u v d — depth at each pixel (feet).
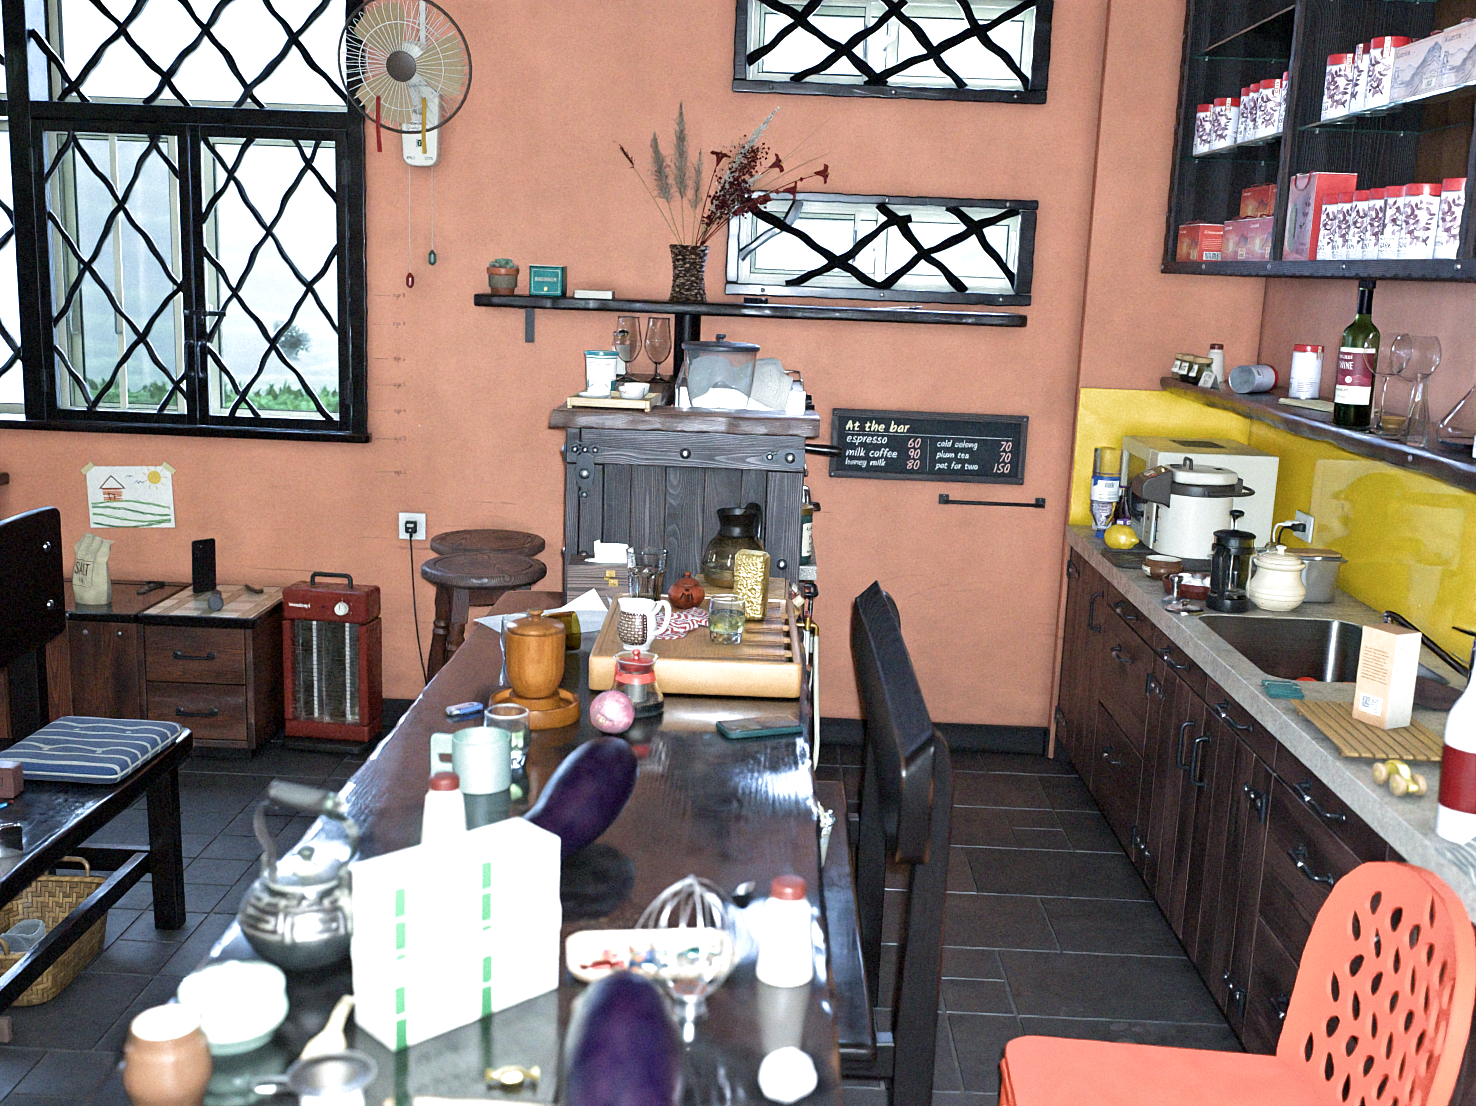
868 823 9.670
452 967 4.772
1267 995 8.695
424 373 14.747
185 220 14.431
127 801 9.444
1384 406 11.377
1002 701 15.267
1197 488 12.464
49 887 10.483
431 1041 4.723
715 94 14.159
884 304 14.508
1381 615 11.145
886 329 14.555
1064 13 13.941
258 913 5.081
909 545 14.971
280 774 13.891
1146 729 11.624
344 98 14.240
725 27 14.037
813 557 11.859
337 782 13.741
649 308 13.928
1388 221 9.140
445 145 14.311
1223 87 13.740
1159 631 11.366
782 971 5.165
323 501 15.025
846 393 14.687
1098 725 13.251
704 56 14.093
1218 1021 9.924
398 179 14.384
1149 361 14.393
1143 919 11.466
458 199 14.408
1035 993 10.215
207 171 14.758
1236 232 12.058
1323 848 7.940
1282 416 10.934
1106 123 13.969
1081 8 13.929
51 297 14.614
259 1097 4.375
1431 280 10.060
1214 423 14.476
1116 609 12.297
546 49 14.115
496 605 10.648
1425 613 10.486
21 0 14.075
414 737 7.679
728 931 5.584
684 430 10.901
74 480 15.043
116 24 14.168
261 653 14.134
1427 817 6.899
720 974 5.198
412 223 14.463
